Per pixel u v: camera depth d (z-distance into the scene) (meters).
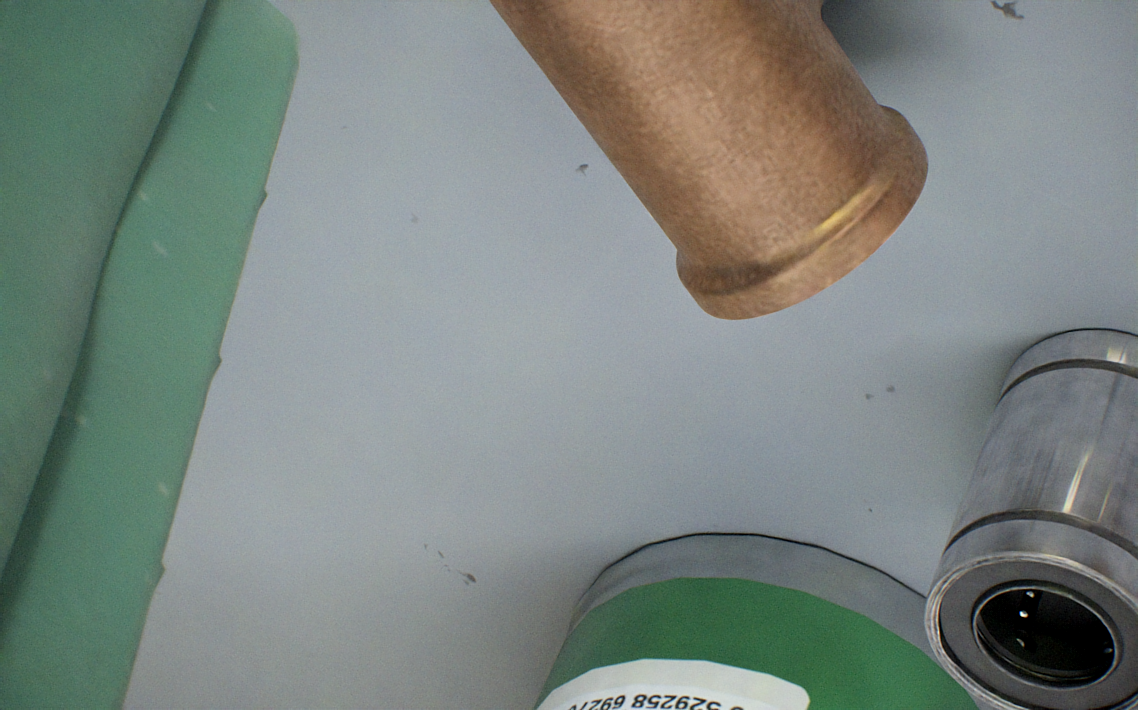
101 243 0.060
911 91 0.343
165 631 0.464
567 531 0.415
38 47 0.063
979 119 0.343
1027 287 0.357
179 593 0.456
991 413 0.373
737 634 0.390
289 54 0.075
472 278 0.388
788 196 0.308
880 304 0.367
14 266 0.055
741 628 0.391
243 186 0.067
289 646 0.455
